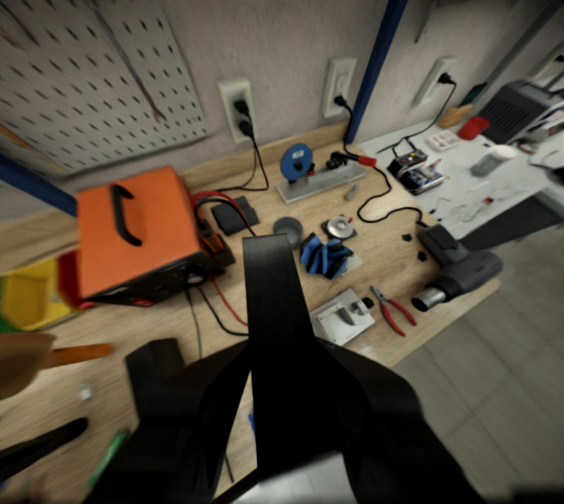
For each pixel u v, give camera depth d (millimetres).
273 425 76
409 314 357
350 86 490
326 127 537
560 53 799
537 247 1509
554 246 1521
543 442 970
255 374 86
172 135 374
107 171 389
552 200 668
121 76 276
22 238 391
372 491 52
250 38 321
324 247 354
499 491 886
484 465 924
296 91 435
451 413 1012
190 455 50
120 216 248
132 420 283
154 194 310
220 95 368
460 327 1212
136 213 292
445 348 1154
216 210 424
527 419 1011
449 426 987
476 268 340
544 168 732
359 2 350
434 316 368
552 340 1196
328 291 383
